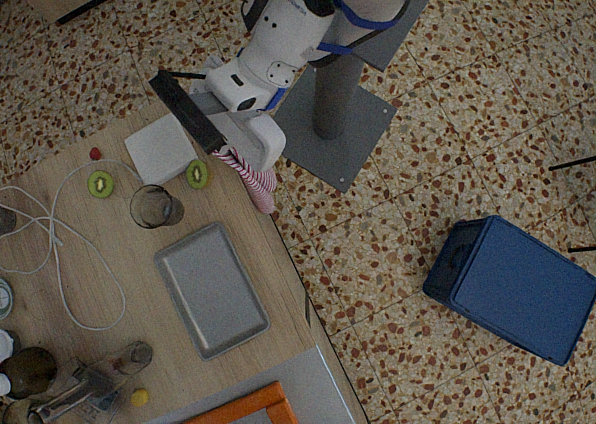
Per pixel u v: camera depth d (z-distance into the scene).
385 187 1.598
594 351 1.486
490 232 1.251
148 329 0.656
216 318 0.657
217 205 0.686
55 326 0.657
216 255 0.672
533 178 1.597
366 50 0.691
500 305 1.217
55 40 1.719
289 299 0.661
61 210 0.687
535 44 1.689
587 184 1.591
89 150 0.703
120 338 0.654
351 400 1.051
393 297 1.535
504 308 1.216
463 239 1.414
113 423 0.632
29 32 1.731
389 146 1.622
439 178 1.601
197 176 0.658
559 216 1.573
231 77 0.458
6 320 0.658
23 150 1.640
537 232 1.564
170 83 0.422
